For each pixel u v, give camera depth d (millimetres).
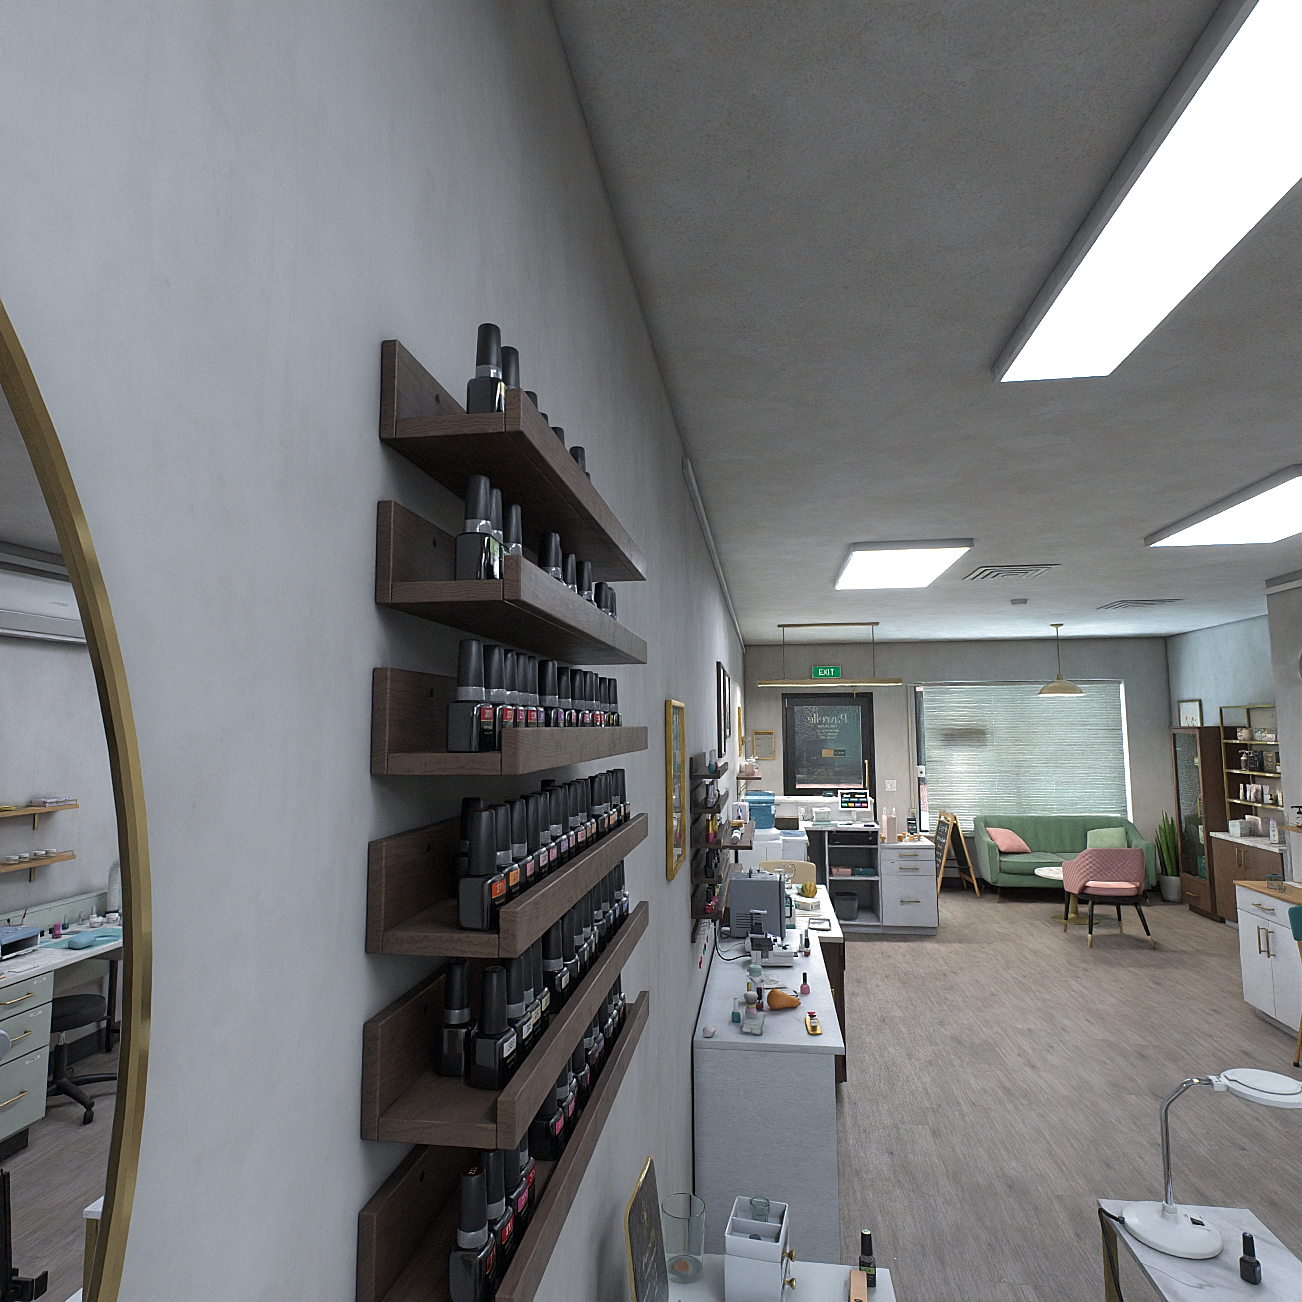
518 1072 536
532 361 932
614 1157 1313
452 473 628
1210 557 4613
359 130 535
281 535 439
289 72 456
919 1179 3219
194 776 369
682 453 2676
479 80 771
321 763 474
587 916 811
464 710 533
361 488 528
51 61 302
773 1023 2702
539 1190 627
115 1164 289
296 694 451
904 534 4006
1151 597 6076
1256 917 4874
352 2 529
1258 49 1077
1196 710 8246
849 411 2427
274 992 425
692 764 2699
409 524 571
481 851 527
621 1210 1363
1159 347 2025
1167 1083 4060
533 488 669
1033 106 1231
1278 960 4671
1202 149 1264
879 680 7412
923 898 6928
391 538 545
